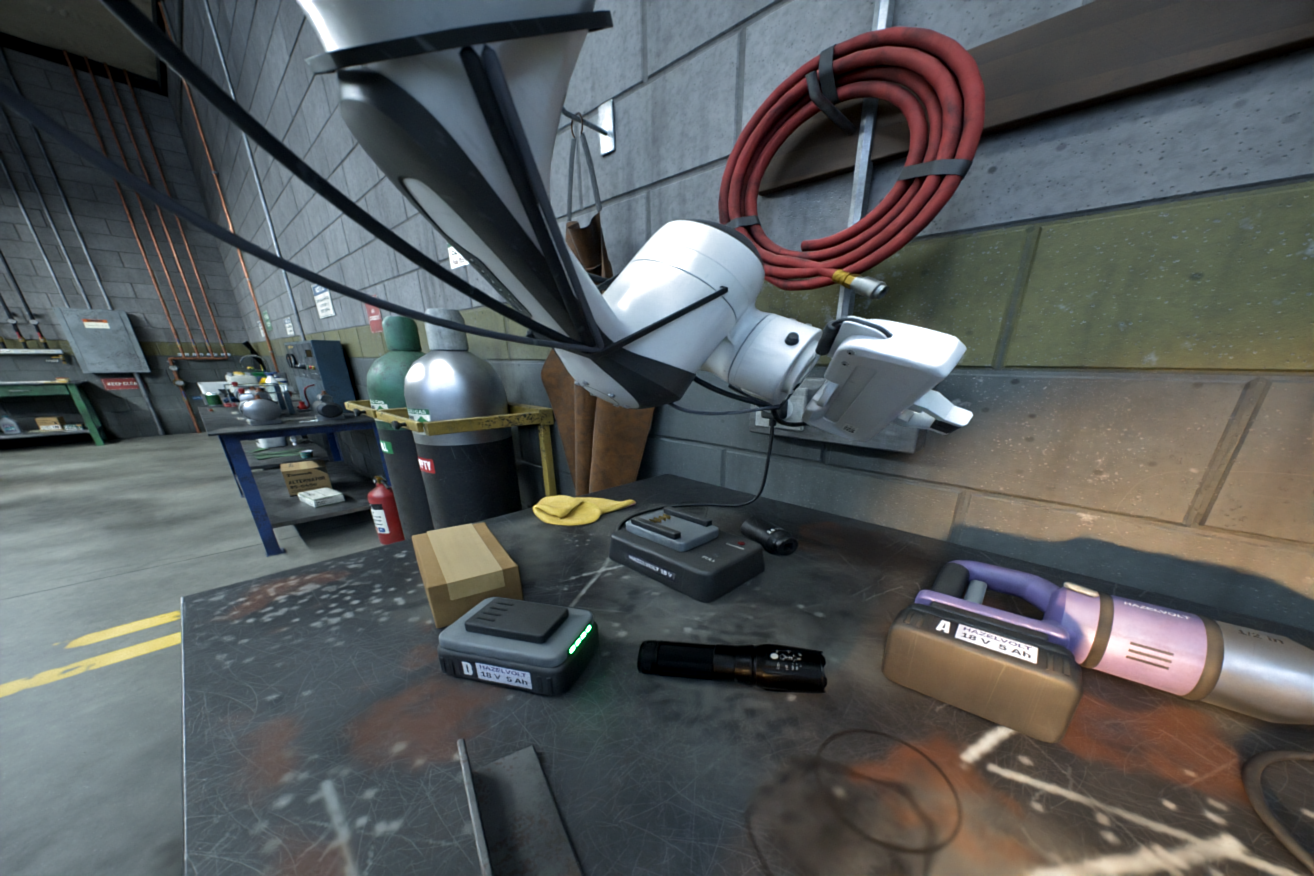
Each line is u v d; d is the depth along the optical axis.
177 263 5.080
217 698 0.333
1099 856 0.230
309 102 1.891
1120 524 0.497
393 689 0.343
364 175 1.698
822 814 0.250
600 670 0.364
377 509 2.219
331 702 0.330
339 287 0.155
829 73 0.504
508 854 0.226
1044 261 0.482
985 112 0.467
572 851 0.228
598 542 0.614
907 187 0.491
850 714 0.320
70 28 3.977
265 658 0.377
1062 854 0.231
